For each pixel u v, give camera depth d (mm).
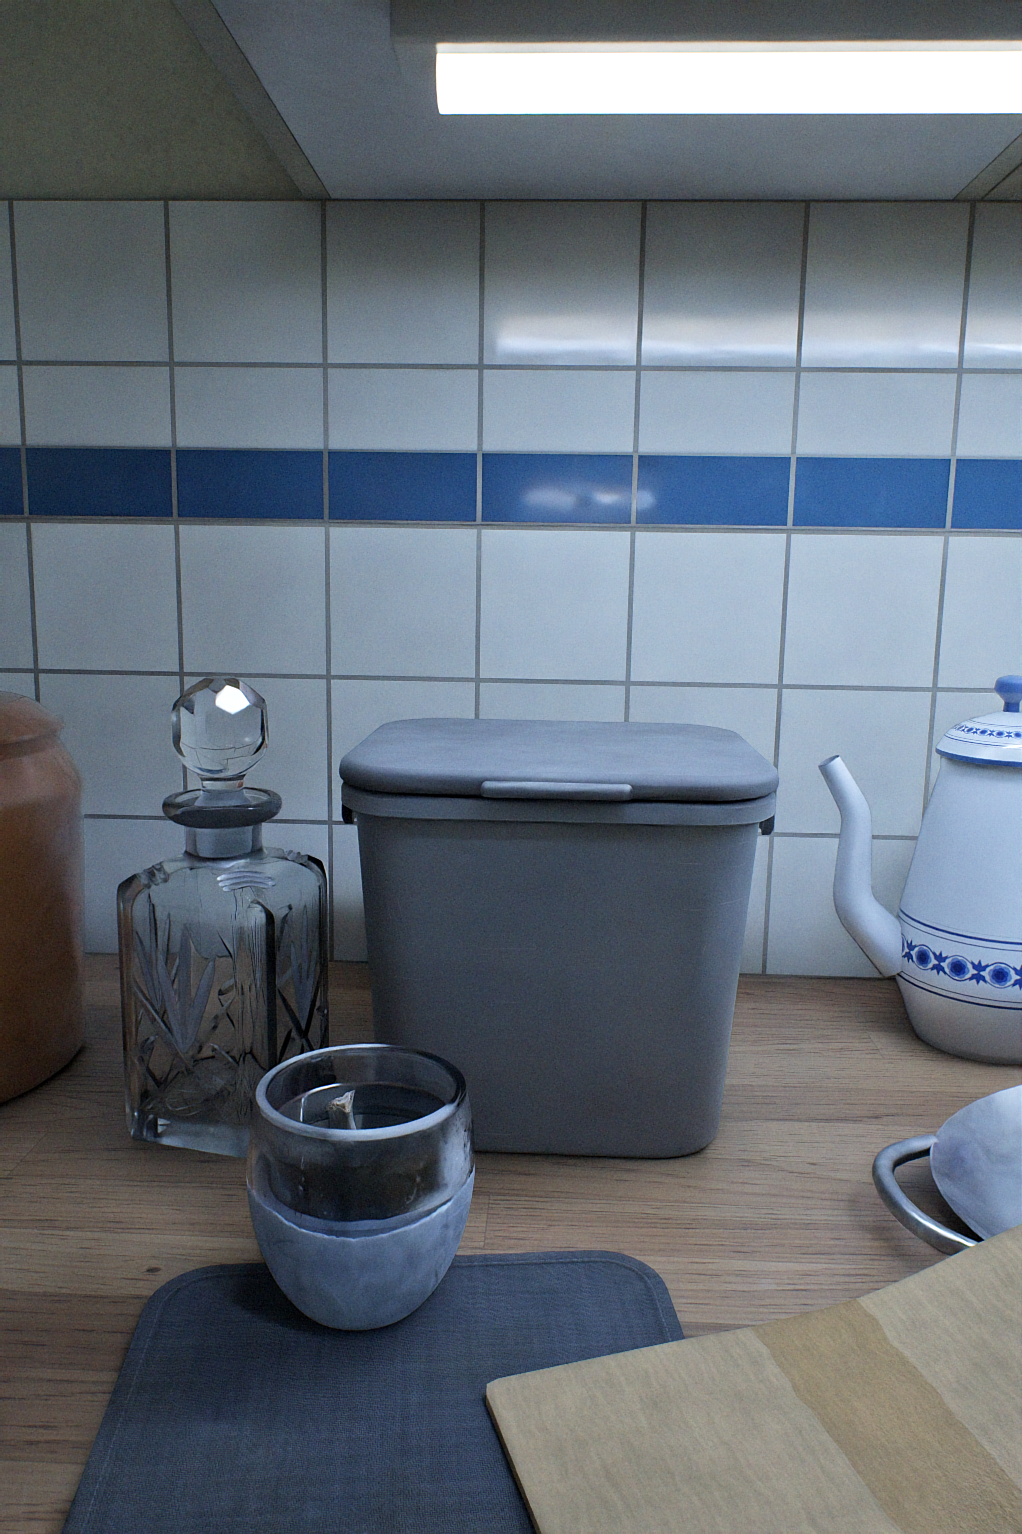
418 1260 406
